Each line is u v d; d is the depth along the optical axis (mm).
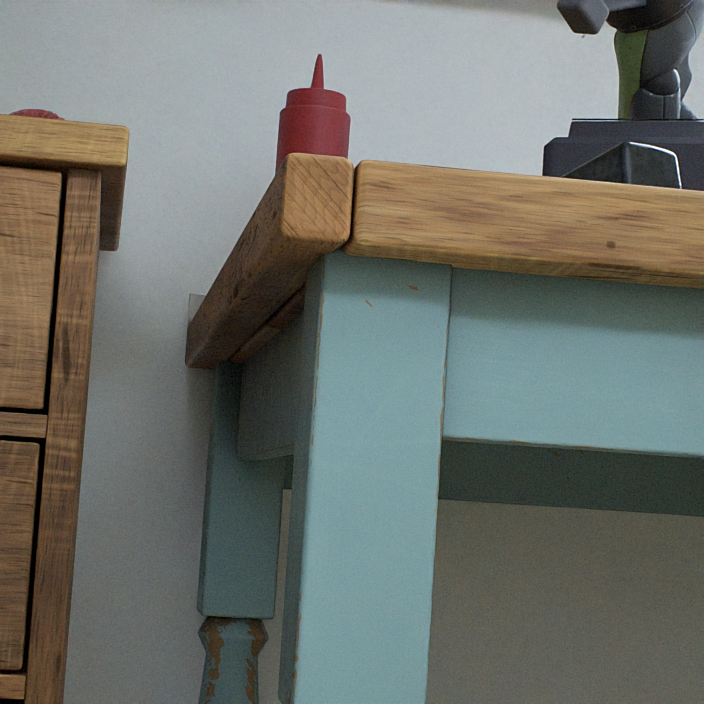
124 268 1374
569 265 690
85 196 1009
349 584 690
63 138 995
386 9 1425
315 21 1415
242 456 1217
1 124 990
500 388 715
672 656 1417
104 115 1382
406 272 704
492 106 1433
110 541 1354
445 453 1320
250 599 1260
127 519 1358
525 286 720
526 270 711
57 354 999
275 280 794
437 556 1394
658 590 1420
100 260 1371
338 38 1417
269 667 1365
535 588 1404
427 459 699
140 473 1362
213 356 1233
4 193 1000
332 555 690
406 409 700
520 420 715
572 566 1410
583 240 685
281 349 1004
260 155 1399
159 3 1396
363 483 694
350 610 689
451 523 1398
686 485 1348
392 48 1423
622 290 727
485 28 1437
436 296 706
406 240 674
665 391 726
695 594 1425
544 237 682
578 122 948
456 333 714
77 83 1380
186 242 1383
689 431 726
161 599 1357
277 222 675
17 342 994
